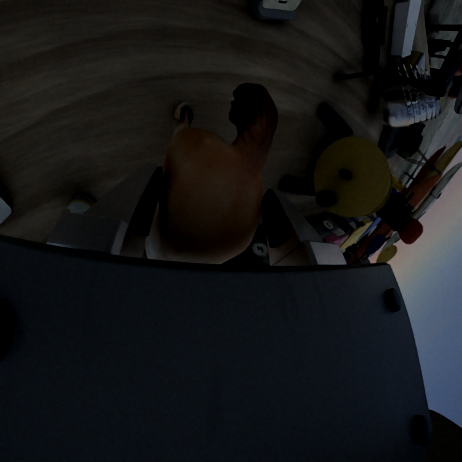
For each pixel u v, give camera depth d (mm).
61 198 102
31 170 66
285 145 184
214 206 53
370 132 224
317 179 207
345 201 175
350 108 166
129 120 95
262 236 336
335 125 171
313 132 183
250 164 54
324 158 191
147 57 63
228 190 53
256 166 55
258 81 111
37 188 78
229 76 100
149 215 51
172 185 51
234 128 143
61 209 108
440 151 1923
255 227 74
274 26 67
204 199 51
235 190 54
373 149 130
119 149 108
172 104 102
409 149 218
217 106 119
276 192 76
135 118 96
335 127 177
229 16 54
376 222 523
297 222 62
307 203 319
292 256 56
